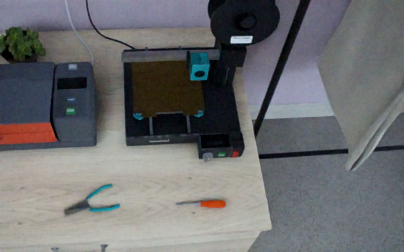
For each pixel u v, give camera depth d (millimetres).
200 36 1479
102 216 1137
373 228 1860
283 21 1548
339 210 1887
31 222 1109
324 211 1878
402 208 1921
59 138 1170
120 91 1336
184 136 1224
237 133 1231
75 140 1190
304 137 2055
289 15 1525
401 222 1886
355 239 1827
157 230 1134
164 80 1255
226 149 1209
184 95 1236
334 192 1928
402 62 1140
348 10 1417
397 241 1840
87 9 1351
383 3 1259
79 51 1398
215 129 1239
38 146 1189
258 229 1166
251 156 1270
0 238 1079
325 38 1652
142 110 1198
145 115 1191
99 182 1183
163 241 1203
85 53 1396
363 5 1327
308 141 2047
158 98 1222
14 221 1105
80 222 1123
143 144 1236
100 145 1239
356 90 1394
